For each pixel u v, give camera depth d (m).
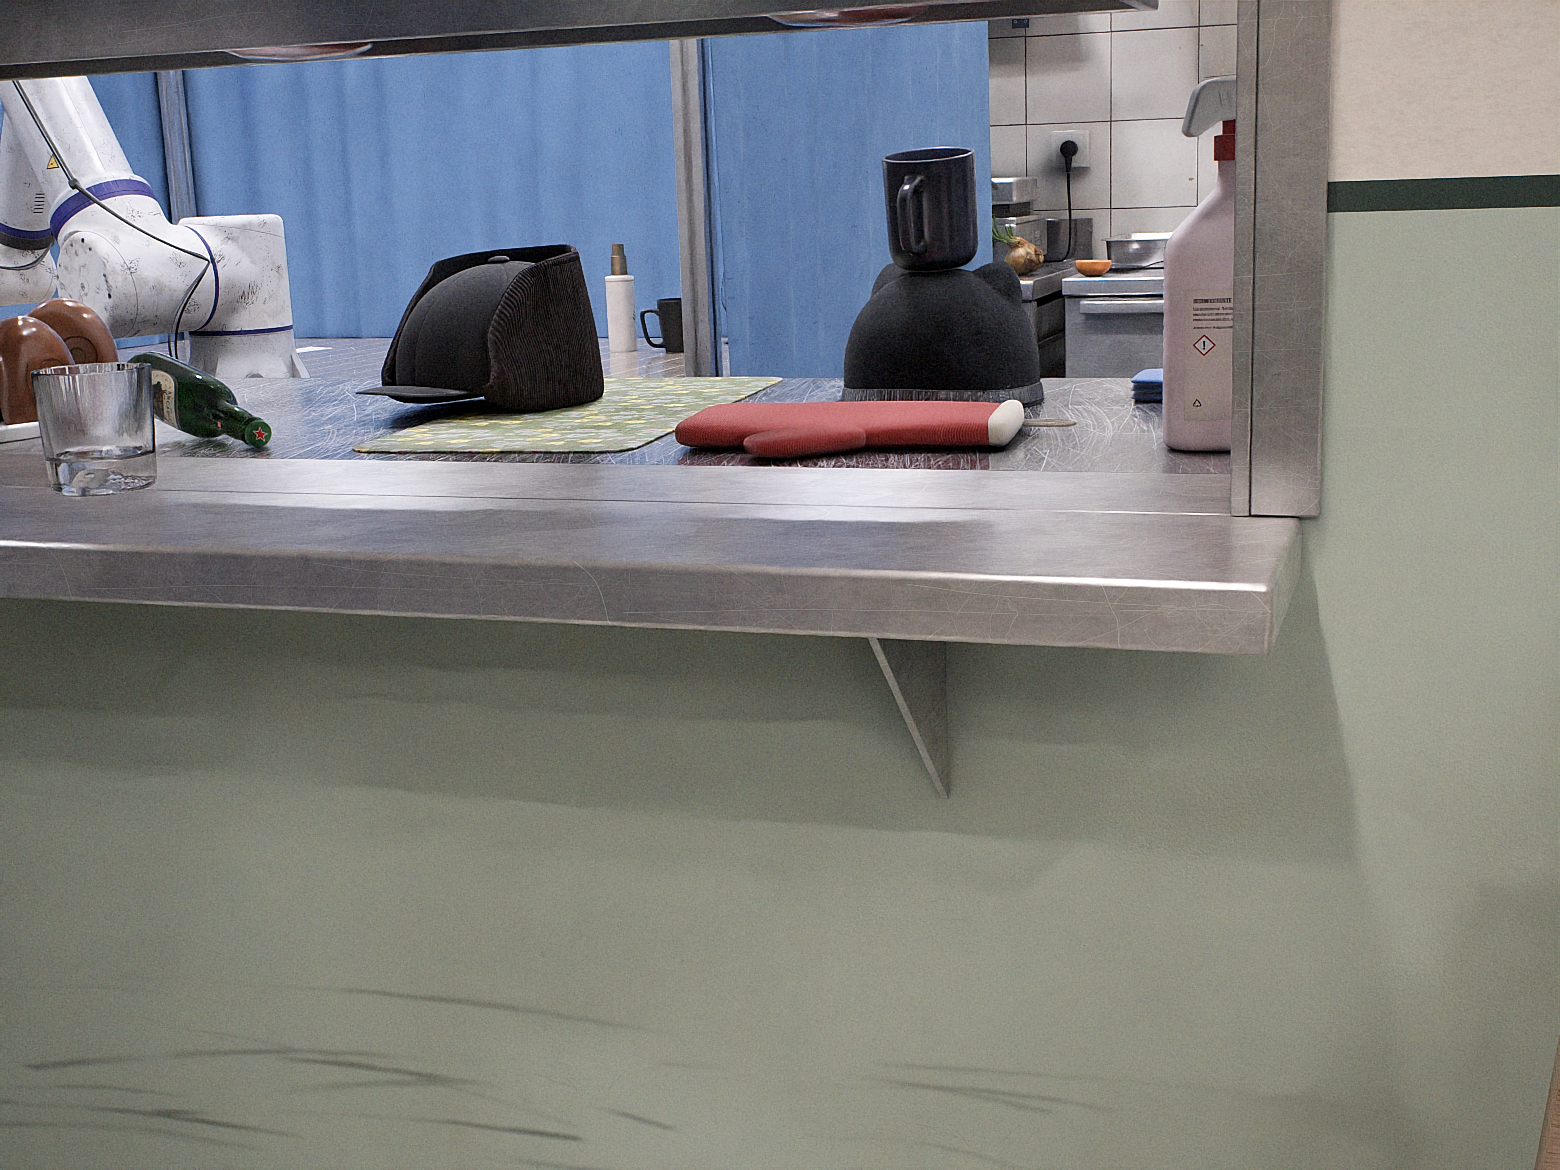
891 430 1.496
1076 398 1.789
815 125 2.868
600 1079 1.438
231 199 4.399
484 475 1.458
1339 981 1.237
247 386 2.174
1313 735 1.208
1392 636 1.178
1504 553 1.147
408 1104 1.502
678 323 3.682
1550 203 1.097
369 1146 1.523
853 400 1.759
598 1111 1.445
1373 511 1.166
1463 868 1.195
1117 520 1.185
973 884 1.305
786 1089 1.388
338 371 3.579
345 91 4.215
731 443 1.527
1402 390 1.145
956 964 1.322
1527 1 1.078
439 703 1.412
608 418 1.754
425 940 1.463
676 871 1.378
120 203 2.806
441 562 1.155
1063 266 4.362
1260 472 1.171
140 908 1.546
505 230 4.143
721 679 1.333
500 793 1.412
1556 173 1.092
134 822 1.529
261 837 1.492
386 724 1.431
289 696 1.454
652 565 1.111
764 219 2.702
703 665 1.335
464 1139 1.492
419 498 1.364
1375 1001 1.232
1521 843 1.180
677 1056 1.412
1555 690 1.154
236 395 2.084
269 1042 1.533
